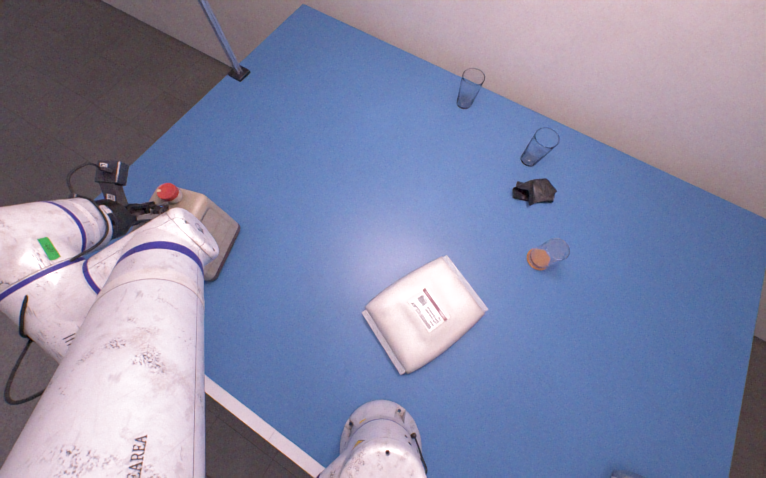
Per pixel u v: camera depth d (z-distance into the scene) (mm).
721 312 872
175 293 297
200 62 2191
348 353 818
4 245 368
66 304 394
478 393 789
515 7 936
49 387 196
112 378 189
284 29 1235
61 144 1934
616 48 886
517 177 1014
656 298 882
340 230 939
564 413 777
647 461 744
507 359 819
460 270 901
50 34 2262
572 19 884
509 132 1077
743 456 1411
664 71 871
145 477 148
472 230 946
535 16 927
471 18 1031
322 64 1173
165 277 312
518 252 924
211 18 941
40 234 406
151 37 2269
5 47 2210
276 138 1052
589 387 799
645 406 785
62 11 2348
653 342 840
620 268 912
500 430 762
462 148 1051
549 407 781
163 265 333
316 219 950
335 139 1055
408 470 495
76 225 455
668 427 770
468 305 798
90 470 142
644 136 1051
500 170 1023
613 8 816
